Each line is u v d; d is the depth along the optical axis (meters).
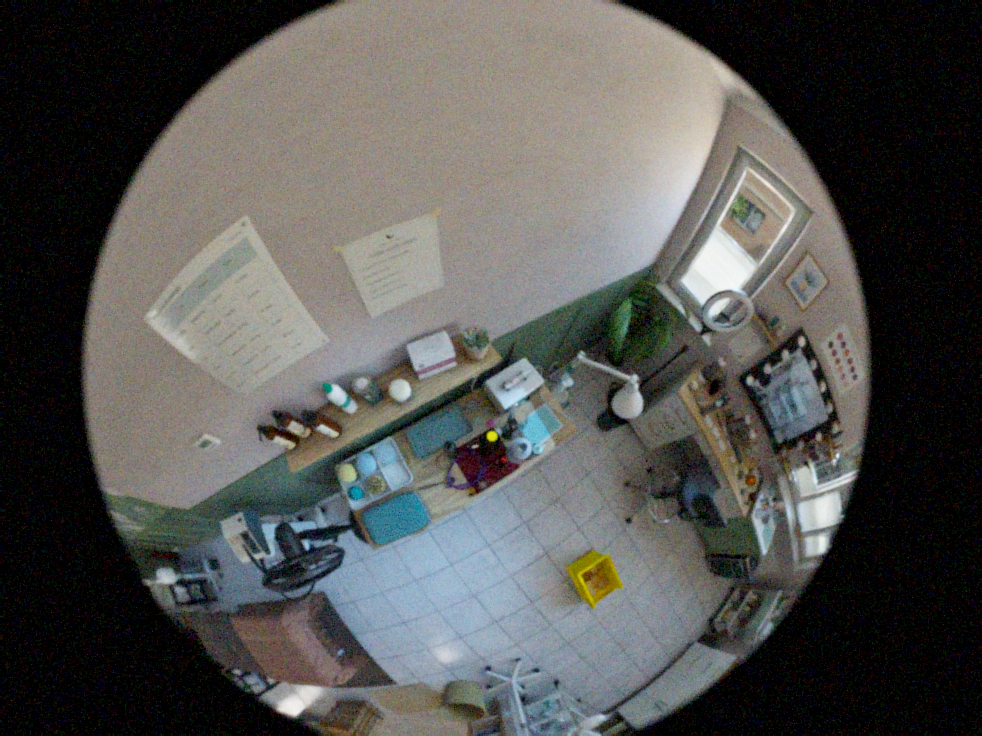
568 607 1.190
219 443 0.436
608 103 0.267
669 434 1.460
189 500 0.454
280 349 0.427
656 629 0.870
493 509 1.633
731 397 1.151
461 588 1.315
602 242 0.807
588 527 1.533
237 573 0.979
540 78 0.202
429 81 0.170
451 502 0.970
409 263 0.478
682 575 1.143
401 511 0.877
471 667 0.892
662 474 1.694
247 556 0.632
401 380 0.665
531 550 1.469
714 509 0.707
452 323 0.748
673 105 0.245
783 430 0.664
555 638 1.033
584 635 1.012
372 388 0.621
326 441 0.628
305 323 0.428
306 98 0.109
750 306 0.639
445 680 0.789
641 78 0.174
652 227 0.907
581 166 0.443
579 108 0.279
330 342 0.518
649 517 1.514
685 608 0.909
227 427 0.447
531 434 1.109
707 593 0.914
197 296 0.204
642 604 1.082
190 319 0.214
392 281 0.491
